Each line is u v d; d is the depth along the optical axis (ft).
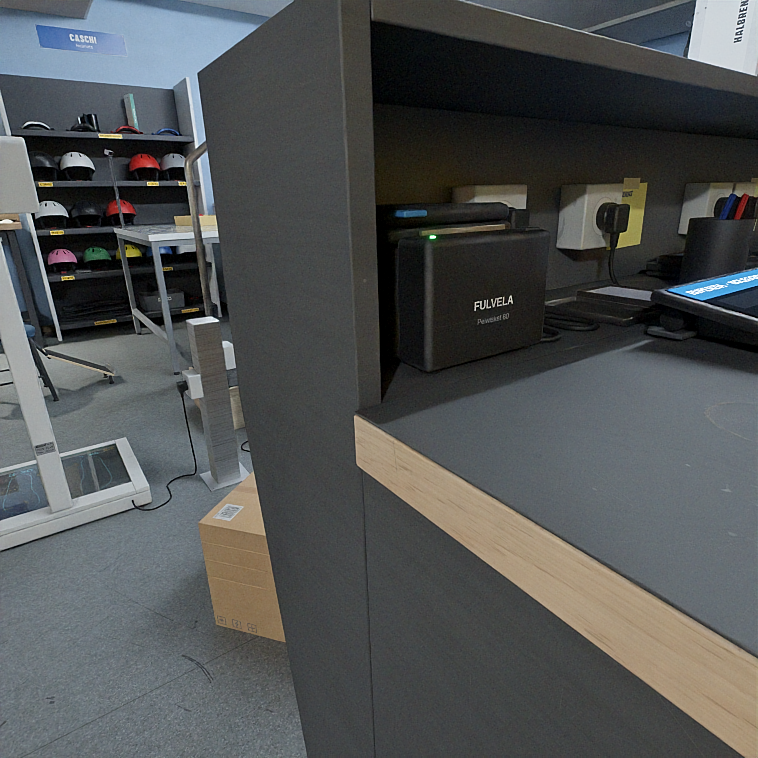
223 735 3.273
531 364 1.341
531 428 0.974
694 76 1.473
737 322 1.292
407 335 1.275
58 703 3.513
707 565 0.607
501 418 1.021
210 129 1.455
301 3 0.924
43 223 12.935
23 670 3.770
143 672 3.729
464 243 1.197
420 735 1.168
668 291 1.442
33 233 12.112
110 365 10.052
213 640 3.986
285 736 3.257
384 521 1.089
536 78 1.343
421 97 1.558
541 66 1.218
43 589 4.564
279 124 1.097
